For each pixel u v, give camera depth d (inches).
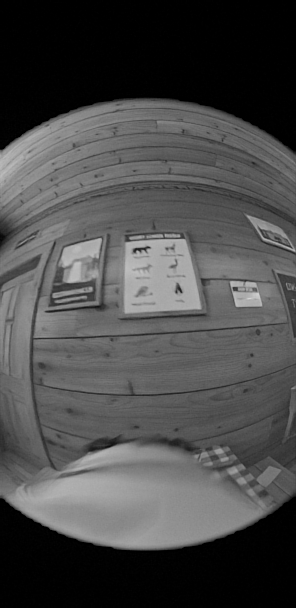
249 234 29.23
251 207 33.43
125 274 27.13
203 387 21.86
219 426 19.65
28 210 37.00
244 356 22.37
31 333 25.97
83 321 26.08
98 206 35.74
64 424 21.40
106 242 29.74
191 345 23.70
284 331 22.43
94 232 31.95
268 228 29.51
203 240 28.86
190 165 28.75
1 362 30.40
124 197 36.03
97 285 26.77
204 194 35.01
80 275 28.05
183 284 25.79
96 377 23.50
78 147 15.44
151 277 26.56
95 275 27.67
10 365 30.17
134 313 24.87
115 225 31.93
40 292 28.86
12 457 17.68
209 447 17.99
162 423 20.86
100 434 20.79
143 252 28.16
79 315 26.44
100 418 21.63
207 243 28.59
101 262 28.09
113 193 37.65
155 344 24.19
